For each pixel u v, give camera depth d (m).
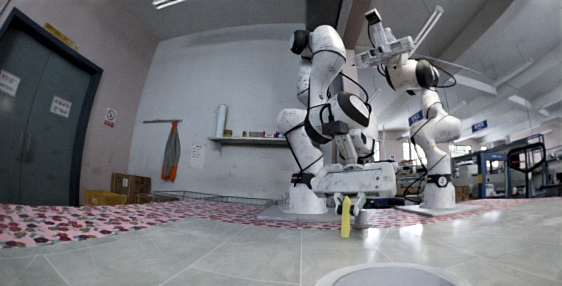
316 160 0.684
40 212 0.169
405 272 0.104
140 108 2.671
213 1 2.190
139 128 2.603
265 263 0.236
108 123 2.074
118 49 2.027
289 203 0.677
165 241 0.263
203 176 2.357
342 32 1.429
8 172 0.609
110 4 1.594
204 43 2.758
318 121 0.509
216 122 2.470
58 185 1.320
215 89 2.564
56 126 1.300
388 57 0.507
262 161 2.319
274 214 0.613
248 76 2.548
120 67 2.151
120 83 2.213
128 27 2.096
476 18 1.469
